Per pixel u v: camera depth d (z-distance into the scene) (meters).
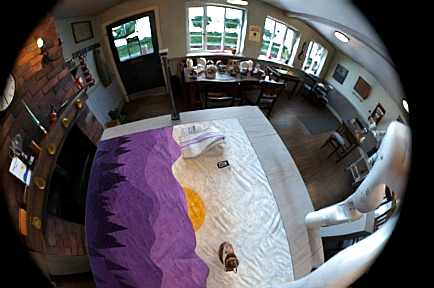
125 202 0.457
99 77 1.405
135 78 2.102
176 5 1.036
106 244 0.306
